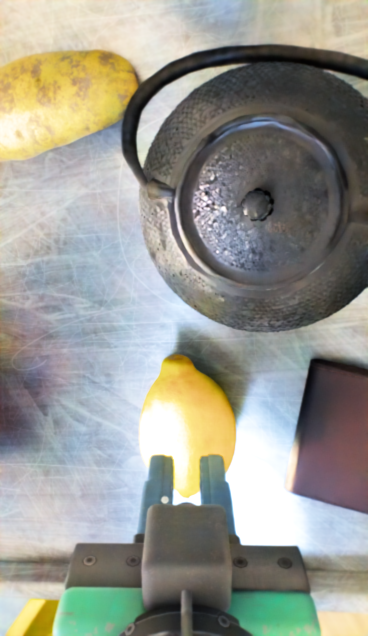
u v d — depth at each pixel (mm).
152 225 229
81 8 286
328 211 202
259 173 202
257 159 202
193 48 277
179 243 221
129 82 265
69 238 314
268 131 202
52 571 353
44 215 314
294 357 297
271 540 322
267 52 229
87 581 173
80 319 322
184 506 179
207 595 157
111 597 166
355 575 310
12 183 315
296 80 206
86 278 316
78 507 349
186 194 213
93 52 265
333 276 212
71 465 344
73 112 266
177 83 283
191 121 214
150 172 227
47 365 334
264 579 173
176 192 217
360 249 210
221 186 207
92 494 345
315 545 317
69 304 322
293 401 302
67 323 325
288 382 301
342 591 299
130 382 323
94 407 332
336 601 297
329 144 197
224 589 156
